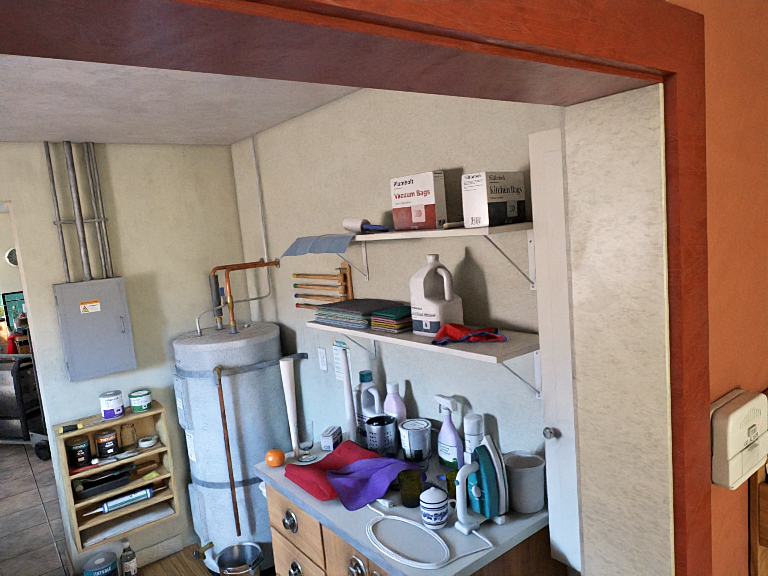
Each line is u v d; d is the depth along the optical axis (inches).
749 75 29.05
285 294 120.16
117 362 115.11
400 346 90.08
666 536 26.14
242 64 15.85
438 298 71.19
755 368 31.50
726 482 26.69
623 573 28.31
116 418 112.38
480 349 62.55
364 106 88.29
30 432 192.50
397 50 15.82
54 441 112.06
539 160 56.87
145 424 122.52
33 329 109.61
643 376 25.87
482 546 60.39
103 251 114.64
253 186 124.90
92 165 113.91
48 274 110.06
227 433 107.72
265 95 86.76
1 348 314.24
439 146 76.28
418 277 71.54
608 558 28.89
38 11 11.17
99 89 75.37
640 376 25.99
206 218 128.88
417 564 57.97
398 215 77.84
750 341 30.85
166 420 125.46
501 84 21.21
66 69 65.78
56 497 161.39
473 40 16.28
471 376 77.95
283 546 84.26
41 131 98.48
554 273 57.38
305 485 76.48
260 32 13.44
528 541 64.21
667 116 23.54
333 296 104.40
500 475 63.49
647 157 24.23
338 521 68.08
